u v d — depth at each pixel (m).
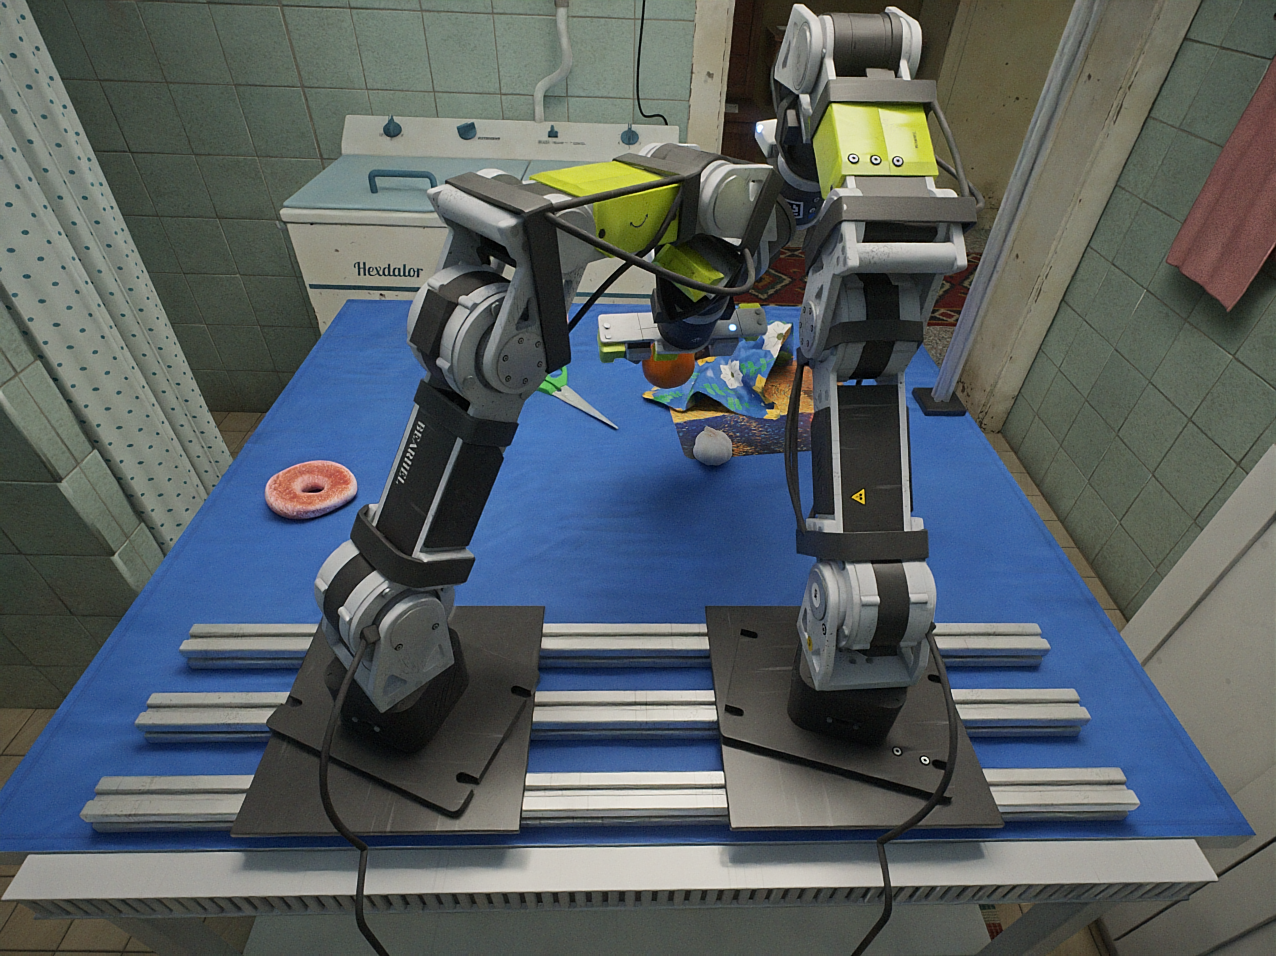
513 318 0.388
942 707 0.557
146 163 1.637
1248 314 1.294
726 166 0.464
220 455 1.314
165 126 1.584
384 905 0.502
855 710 0.504
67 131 0.937
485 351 0.393
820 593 0.479
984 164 3.331
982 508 0.815
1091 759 0.574
